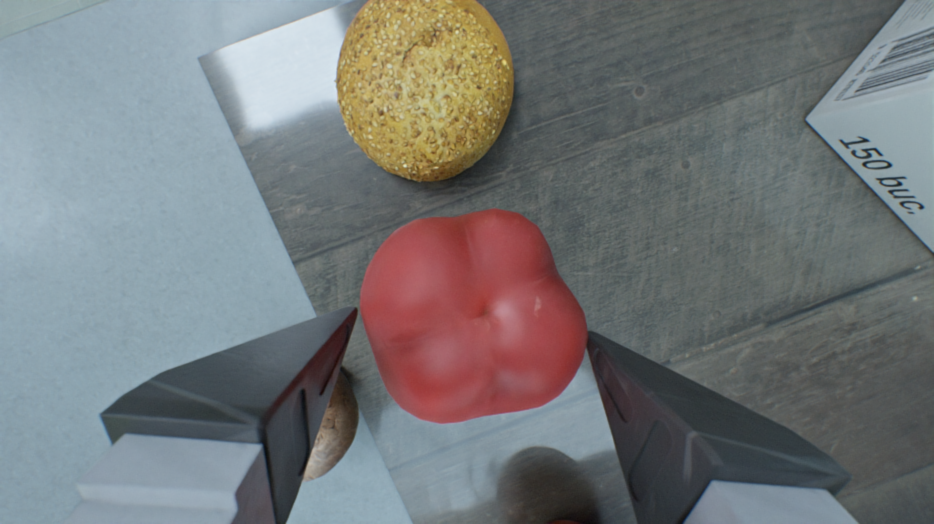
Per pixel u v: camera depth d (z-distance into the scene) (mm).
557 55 155
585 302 172
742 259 175
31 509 168
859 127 152
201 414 57
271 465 61
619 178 164
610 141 162
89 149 148
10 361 158
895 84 137
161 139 149
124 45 143
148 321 160
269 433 59
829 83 165
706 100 162
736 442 66
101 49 143
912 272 183
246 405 59
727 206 170
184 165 151
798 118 167
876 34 164
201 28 144
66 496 169
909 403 194
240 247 158
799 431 192
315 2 146
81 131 147
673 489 70
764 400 187
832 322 184
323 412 89
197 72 147
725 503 59
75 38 142
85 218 151
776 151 168
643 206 167
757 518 57
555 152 161
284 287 162
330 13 146
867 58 158
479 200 161
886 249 180
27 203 149
